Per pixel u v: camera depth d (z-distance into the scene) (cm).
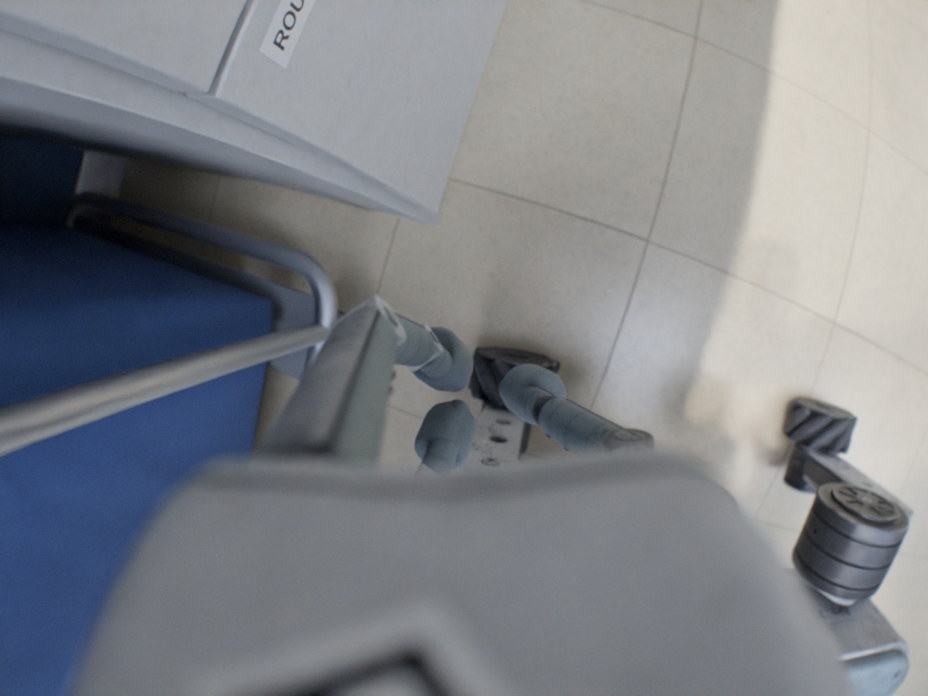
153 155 38.4
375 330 9.6
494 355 49.8
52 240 34.8
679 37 46.9
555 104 51.5
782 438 52.0
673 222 51.2
